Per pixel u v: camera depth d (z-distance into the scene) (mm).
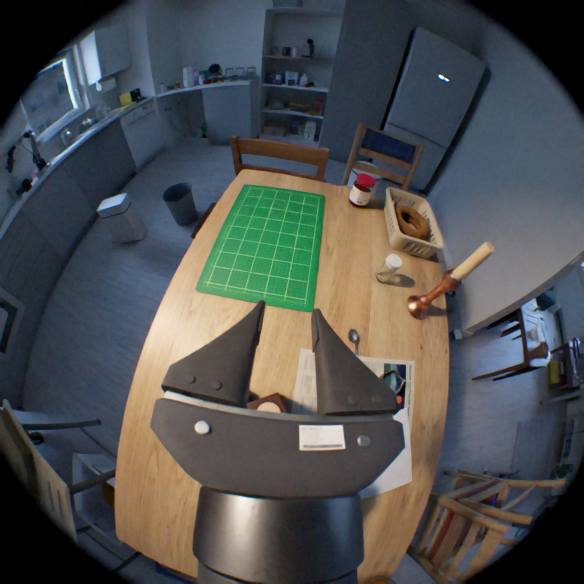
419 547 332
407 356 475
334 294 536
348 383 96
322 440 68
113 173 1498
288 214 648
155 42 777
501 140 801
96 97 917
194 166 1984
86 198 1263
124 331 1111
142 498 234
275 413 82
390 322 514
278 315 497
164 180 1849
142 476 268
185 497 268
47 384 751
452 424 1010
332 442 68
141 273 1319
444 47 575
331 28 984
